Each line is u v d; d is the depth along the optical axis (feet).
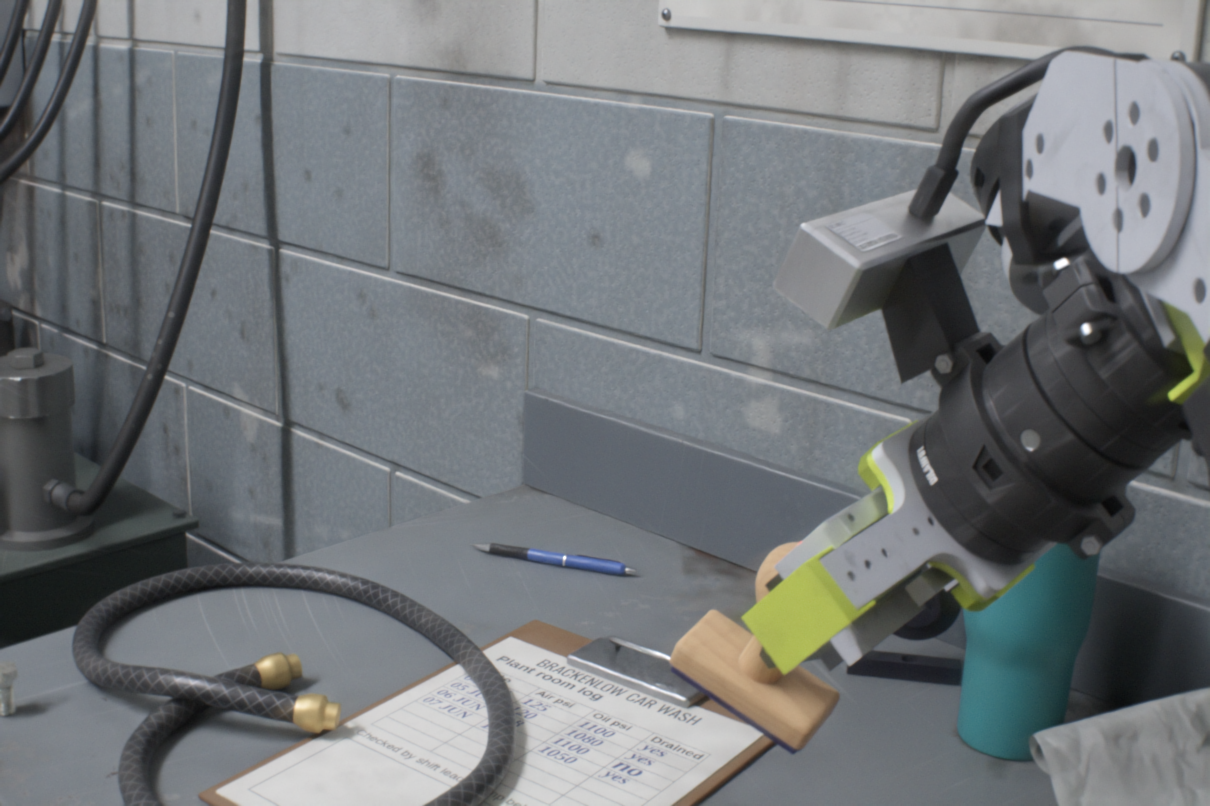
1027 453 1.413
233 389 5.635
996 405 1.436
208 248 5.582
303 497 5.425
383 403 4.975
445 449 4.787
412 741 2.940
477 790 2.688
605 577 3.807
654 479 4.064
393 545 3.959
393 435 4.969
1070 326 1.325
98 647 3.305
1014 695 2.919
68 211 6.345
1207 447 1.046
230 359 5.612
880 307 1.531
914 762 2.953
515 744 2.883
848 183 3.527
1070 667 2.937
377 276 4.881
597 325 4.221
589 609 3.617
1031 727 2.935
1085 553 1.461
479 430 4.650
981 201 1.561
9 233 6.814
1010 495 1.424
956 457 1.454
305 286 5.172
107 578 5.267
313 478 5.355
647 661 3.265
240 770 2.835
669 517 4.050
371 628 3.468
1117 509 1.482
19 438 5.035
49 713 3.005
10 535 5.116
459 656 3.225
